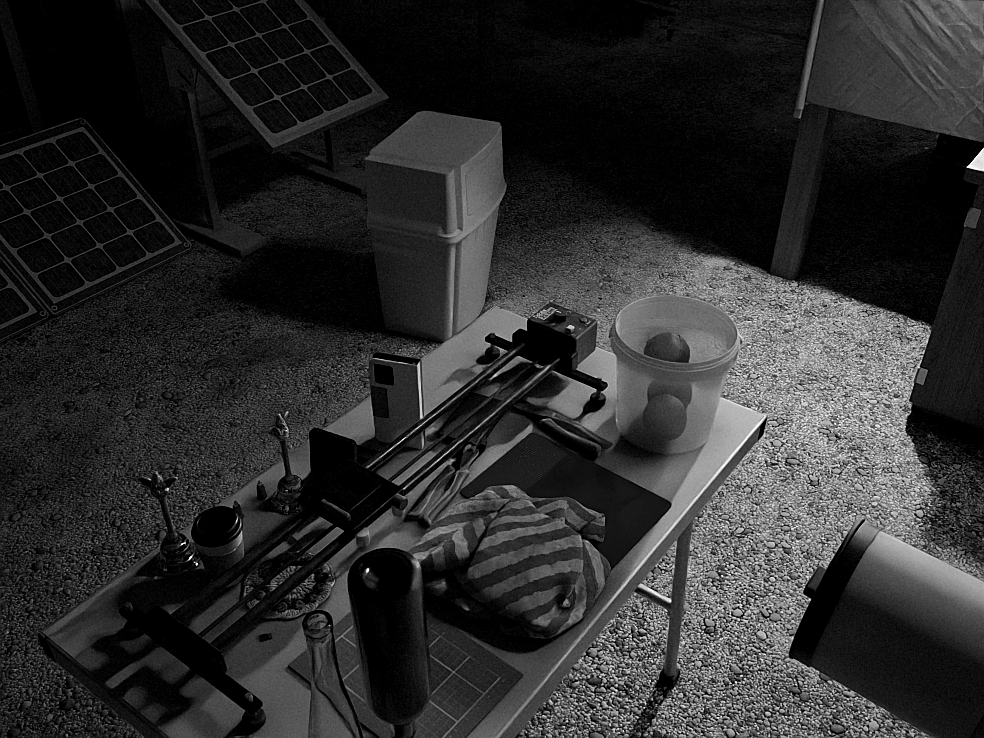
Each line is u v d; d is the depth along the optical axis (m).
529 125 4.525
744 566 2.355
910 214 3.815
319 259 3.531
